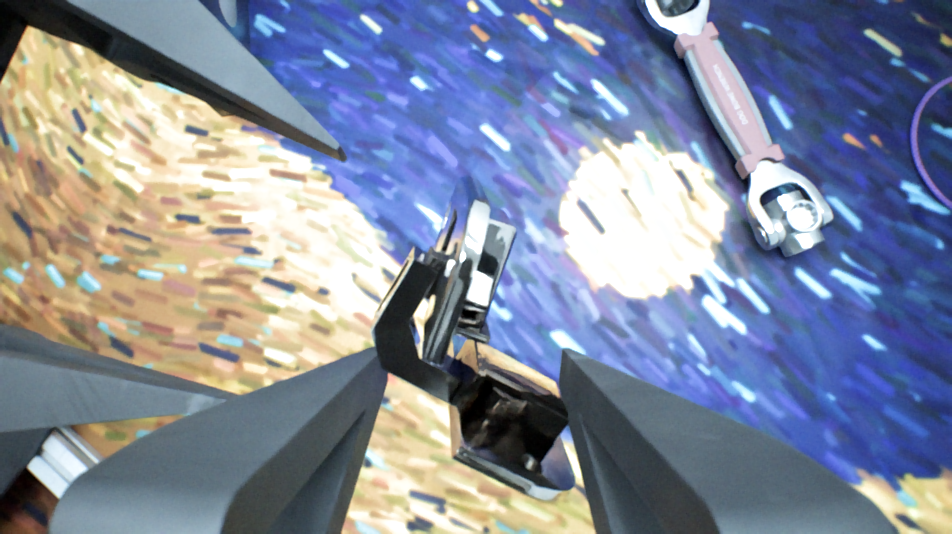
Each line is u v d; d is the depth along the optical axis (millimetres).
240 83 132
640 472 93
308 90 536
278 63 545
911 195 461
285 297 501
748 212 453
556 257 483
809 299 455
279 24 552
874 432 433
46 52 576
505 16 528
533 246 487
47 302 525
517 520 448
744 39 500
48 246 535
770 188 449
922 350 440
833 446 434
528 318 476
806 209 433
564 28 520
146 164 540
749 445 87
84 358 140
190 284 513
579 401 127
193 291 512
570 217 488
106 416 124
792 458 82
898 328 444
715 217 475
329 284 499
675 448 86
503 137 507
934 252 452
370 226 505
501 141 507
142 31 126
